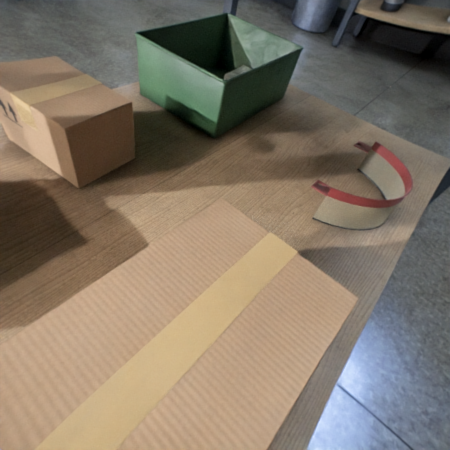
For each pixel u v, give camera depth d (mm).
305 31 2374
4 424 255
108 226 617
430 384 737
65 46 1520
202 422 274
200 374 298
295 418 452
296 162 880
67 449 249
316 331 349
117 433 259
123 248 590
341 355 527
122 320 319
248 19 2332
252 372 308
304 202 772
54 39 1537
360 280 640
